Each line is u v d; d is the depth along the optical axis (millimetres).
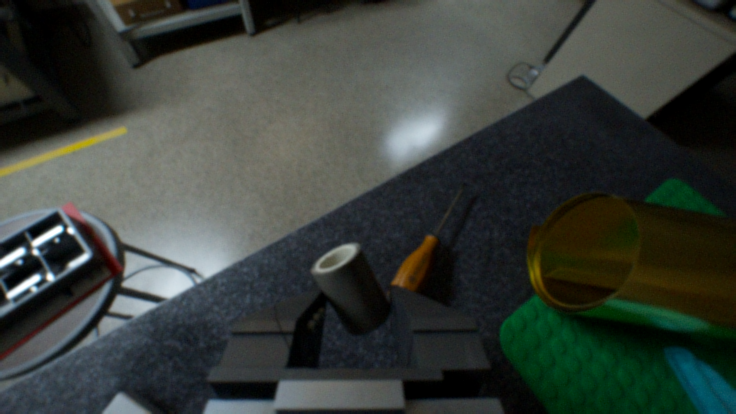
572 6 2741
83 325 511
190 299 270
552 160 406
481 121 1829
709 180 421
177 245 1254
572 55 1687
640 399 267
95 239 584
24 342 490
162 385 237
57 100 1360
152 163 1435
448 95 1916
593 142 433
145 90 1660
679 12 1262
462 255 321
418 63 2047
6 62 1155
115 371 238
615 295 213
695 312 216
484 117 1850
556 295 297
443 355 96
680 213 220
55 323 508
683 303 211
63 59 1712
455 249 324
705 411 266
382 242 319
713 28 1204
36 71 1245
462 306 294
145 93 1649
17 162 1360
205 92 1701
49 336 498
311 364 135
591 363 278
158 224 1289
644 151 436
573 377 271
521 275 317
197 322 262
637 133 454
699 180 419
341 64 1952
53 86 1334
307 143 1597
